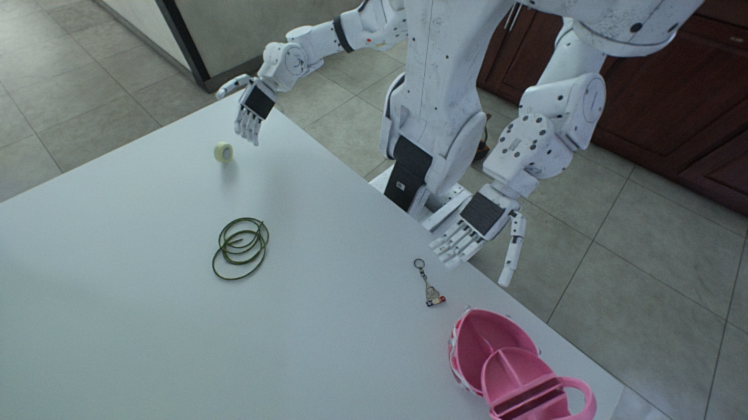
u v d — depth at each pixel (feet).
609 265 4.798
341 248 2.151
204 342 1.786
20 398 1.618
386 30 2.414
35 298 1.910
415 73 1.783
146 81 7.213
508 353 1.648
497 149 1.581
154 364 1.717
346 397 1.647
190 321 1.850
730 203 5.418
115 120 6.422
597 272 4.726
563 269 4.740
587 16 1.083
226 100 3.054
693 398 3.811
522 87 6.456
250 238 2.180
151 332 1.811
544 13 5.390
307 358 1.749
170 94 6.962
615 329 4.250
